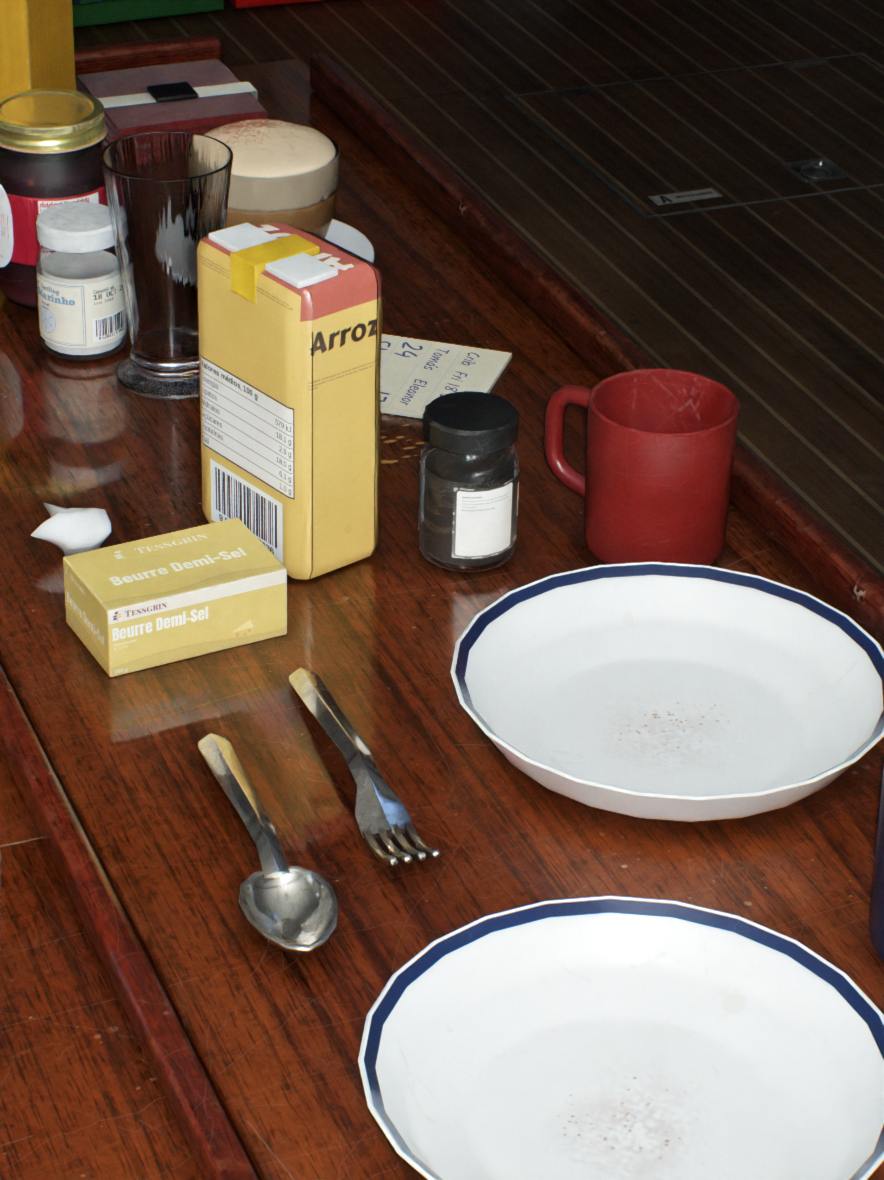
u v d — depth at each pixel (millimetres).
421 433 1689
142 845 1318
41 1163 1129
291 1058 1188
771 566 1560
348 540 1533
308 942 1248
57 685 1436
